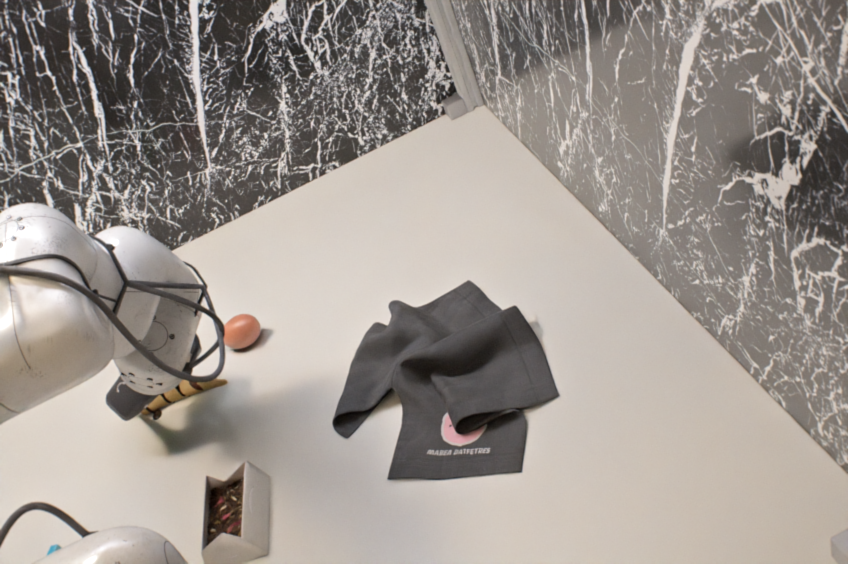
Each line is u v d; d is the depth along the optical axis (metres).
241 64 1.261
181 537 0.933
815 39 0.492
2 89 1.176
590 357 0.924
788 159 0.582
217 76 1.259
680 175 0.770
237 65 1.260
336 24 1.274
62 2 1.142
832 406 0.700
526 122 1.193
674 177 0.785
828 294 0.618
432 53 1.346
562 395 0.899
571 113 0.983
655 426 0.833
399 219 1.235
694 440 0.807
